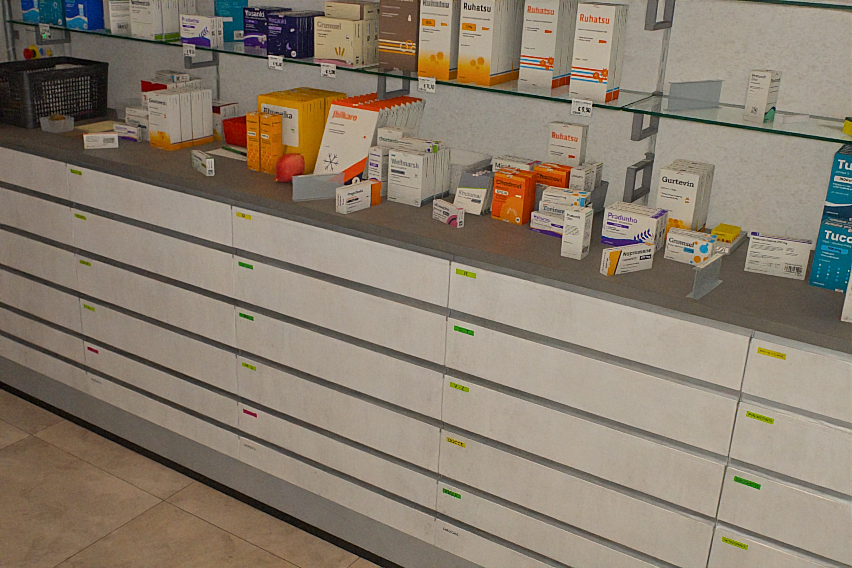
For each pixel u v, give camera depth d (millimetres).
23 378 3072
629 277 1792
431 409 2111
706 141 2072
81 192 2585
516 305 1906
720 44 1996
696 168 2010
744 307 1672
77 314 2762
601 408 1865
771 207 2035
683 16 2022
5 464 2737
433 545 2259
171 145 2590
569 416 1913
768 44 1943
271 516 2561
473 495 2116
